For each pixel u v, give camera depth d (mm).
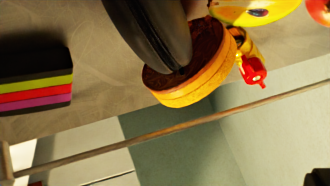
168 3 299
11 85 375
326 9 398
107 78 451
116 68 443
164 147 1607
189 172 1556
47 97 404
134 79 467
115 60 433
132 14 288
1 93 379
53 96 405
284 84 1021
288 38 496
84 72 432
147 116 1672
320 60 833
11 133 472
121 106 498
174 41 304
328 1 401
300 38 504
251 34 469
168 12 296
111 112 501
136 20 290
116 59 432
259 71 439
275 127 1143
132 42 301
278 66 537
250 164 1427
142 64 451
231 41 377
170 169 1563
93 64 427
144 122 1659
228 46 371
